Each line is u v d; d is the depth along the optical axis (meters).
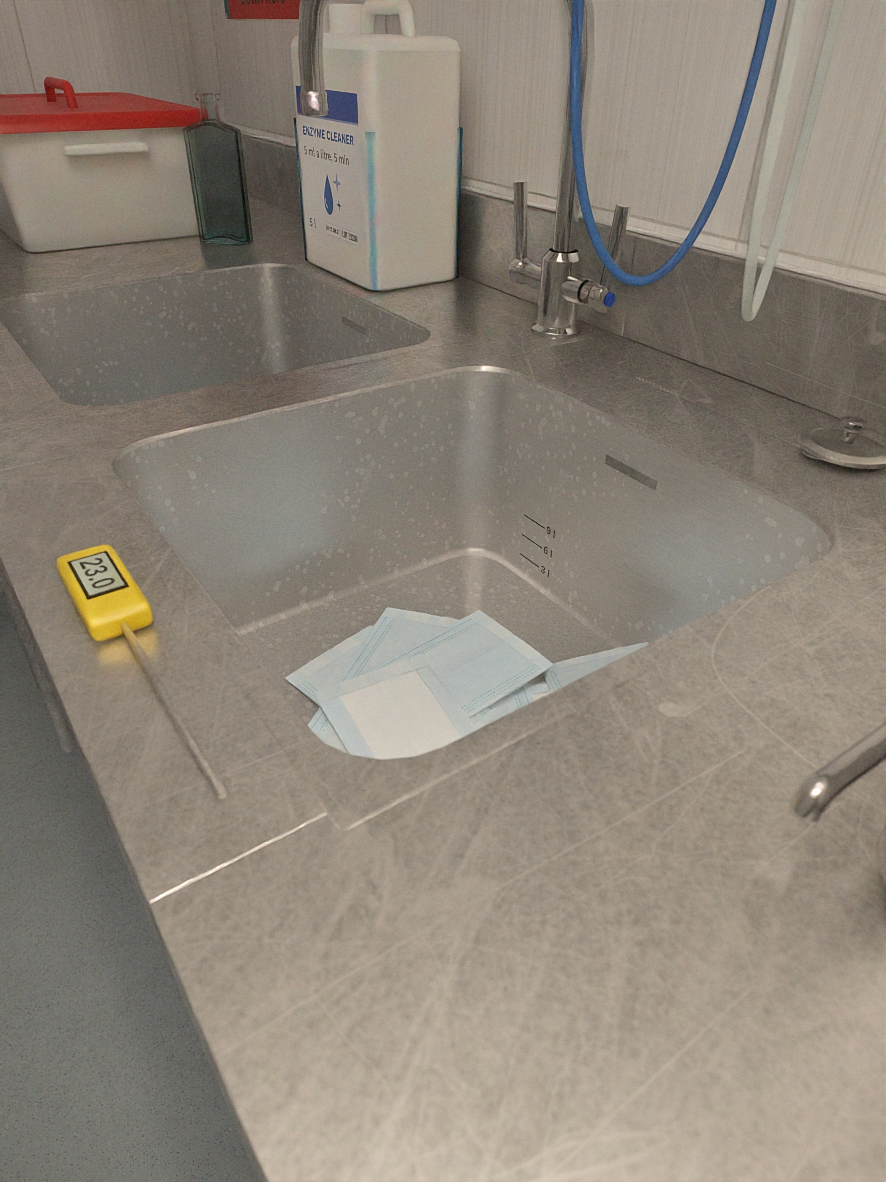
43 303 0.941
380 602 0.783
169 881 0.296
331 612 0.768
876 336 0.621
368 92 0.843
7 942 1.222
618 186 0.798
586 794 0.334
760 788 0.338
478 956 0.274
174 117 1.091
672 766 0.347
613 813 0.326
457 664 0.668
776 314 0.685
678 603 0.657
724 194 0.705
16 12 1.358
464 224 0.994
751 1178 0.222
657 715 0.373
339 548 0.766
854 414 0.656
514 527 0.817
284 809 0.324
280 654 0.715
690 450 0.610
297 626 0.749
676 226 0.758
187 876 0.298
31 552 0.478
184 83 1.549
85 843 1.372
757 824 0.323
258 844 0.310
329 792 0.331
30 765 1.514
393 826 0.319
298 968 0.270
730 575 0.604
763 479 0.572
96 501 0.531
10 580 0.454
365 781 0.336
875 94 0.581
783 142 0.647
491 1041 0.251
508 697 0.655
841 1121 0.235
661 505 0.642
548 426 0.728
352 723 0.606
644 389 0.716
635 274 0.797
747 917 0.288
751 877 0.302
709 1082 0.243
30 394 0.681
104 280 0.987
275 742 0.355
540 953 0.276
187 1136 1.013
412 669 0.653
